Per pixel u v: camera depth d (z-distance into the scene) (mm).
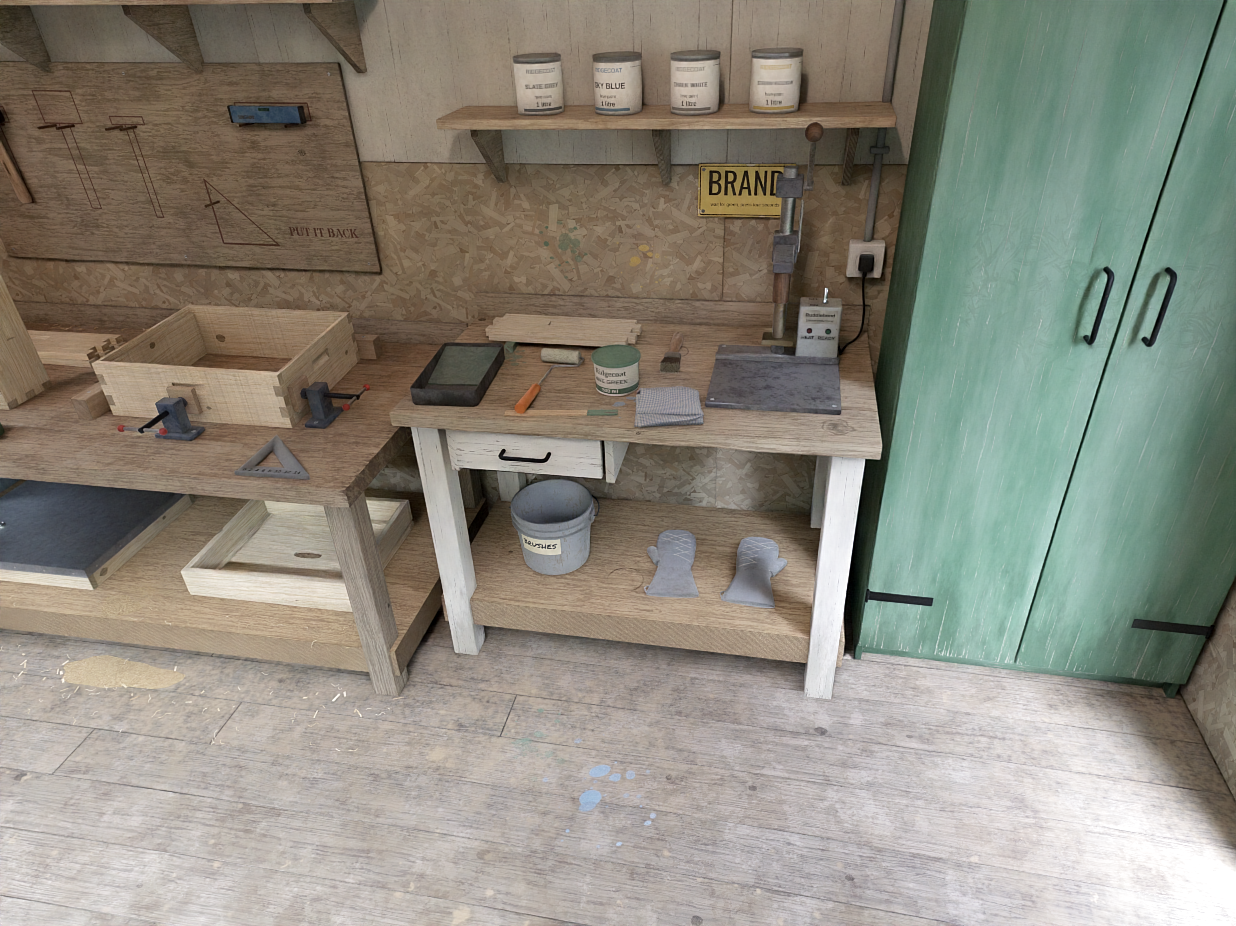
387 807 1931
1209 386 1676
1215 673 1986
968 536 1969
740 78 1946
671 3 1895
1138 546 1895
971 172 1552
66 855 1869
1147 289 1602
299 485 1829
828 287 2166
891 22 1831
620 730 2093
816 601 1989
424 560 2457
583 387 1970
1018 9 1409
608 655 2317
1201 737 2040
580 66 2002
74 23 2201
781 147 2007
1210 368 1657
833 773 1964
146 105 2258
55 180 2437
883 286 2137
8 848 1892
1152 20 1384
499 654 2336
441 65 2066
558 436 1836
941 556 2014
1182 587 1929
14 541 2495
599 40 1964
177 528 2649
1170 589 1938
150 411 2120
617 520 2526
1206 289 1582
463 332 2290
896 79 1885
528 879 1768
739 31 1896
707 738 2062
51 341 2493
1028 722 2074
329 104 2155
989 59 1454
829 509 1843
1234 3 1354
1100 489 1839
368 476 1906
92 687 2296
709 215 2118
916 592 2085
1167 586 1935
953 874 1747
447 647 2368
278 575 2274
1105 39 1409
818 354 2012
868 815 1868
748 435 1745
